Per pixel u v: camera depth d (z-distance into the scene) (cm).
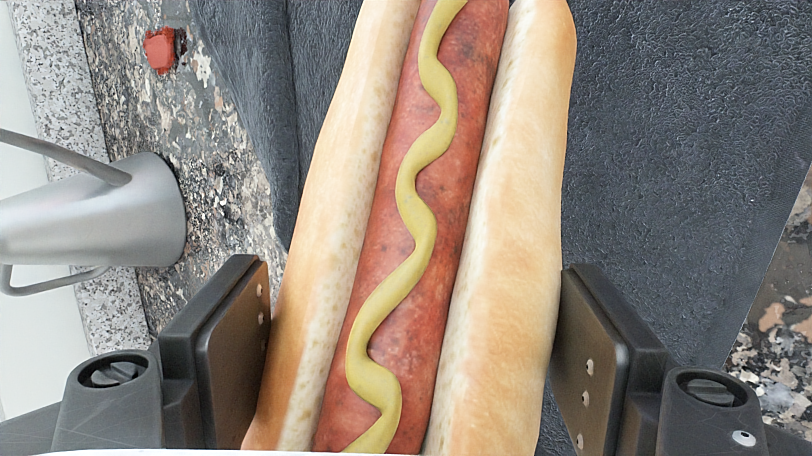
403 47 13.1
